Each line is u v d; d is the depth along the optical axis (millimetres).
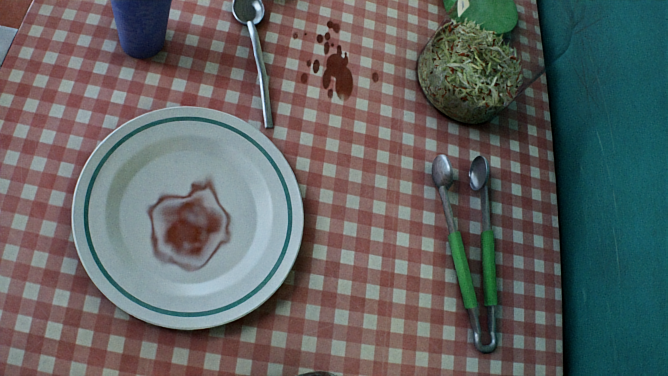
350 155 619
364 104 650
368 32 694
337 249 573
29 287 470
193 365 489
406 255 593
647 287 525
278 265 530
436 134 664
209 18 634
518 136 703
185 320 485
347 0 705
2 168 501
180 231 528
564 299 662
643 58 588
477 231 630
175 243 522
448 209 604
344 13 695
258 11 653
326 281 557
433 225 616
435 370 553
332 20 685
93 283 490
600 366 568
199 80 600
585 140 680
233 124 571
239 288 513
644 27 592
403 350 552
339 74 655
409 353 553
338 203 593
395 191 618
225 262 530
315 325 536
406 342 556
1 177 497
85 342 468
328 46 666
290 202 557
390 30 706
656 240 526
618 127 619
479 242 625
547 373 588
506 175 673
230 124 570
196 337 500
